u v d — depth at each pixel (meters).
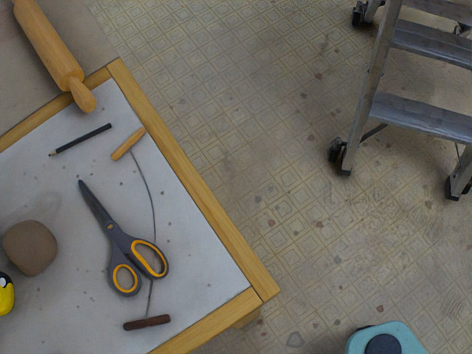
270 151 1.580
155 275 0.623
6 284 0.610
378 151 1.564
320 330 1.370
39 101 0.744
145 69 1.716
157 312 0.619
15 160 0.707
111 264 0.630
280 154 1.575
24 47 0.788
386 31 1.071
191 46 1.742
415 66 1.679
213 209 0.667
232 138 1.602
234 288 0.627
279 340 1.365
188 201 0.672
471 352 1.308
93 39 0.782
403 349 1.115
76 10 0.810
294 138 1.593
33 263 0.589
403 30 1.107
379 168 1.543
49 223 0.668
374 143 1.575
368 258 1.440
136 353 0.599
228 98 1.656
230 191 1.537
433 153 1.554
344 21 1.760
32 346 0.603
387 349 1.104
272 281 0.629
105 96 0.739
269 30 1.754
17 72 0.769
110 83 0.747
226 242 0.650
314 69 1.685
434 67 1.676
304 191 1.527
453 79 1.656
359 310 1.385
